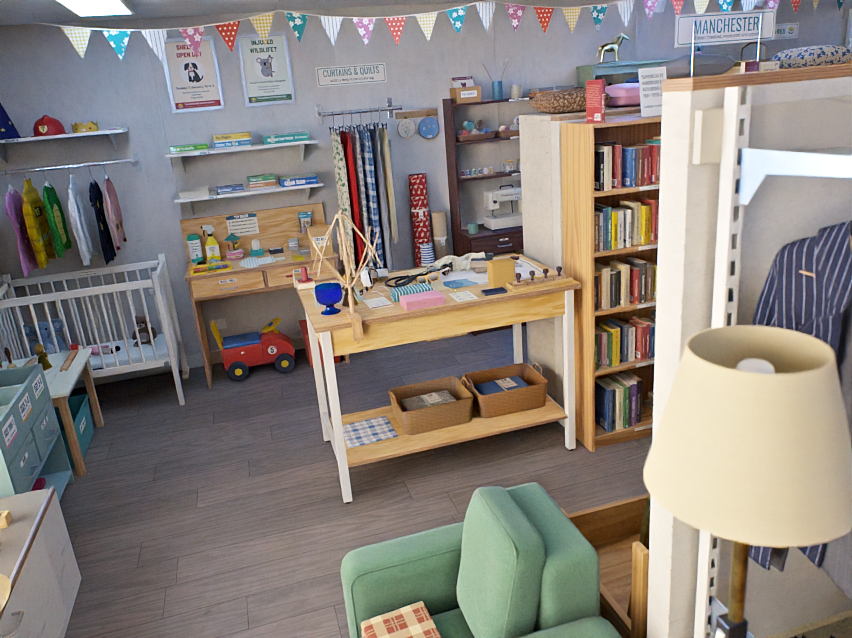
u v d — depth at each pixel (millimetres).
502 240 4967
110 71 4313
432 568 1868
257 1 3991
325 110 4759
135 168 4513
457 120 5051
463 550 1778
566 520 1693
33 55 4169
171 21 4332
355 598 1835
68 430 3521
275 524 3052
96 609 2618
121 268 4542
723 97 1173
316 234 4516
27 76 4191
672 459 874
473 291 3167
